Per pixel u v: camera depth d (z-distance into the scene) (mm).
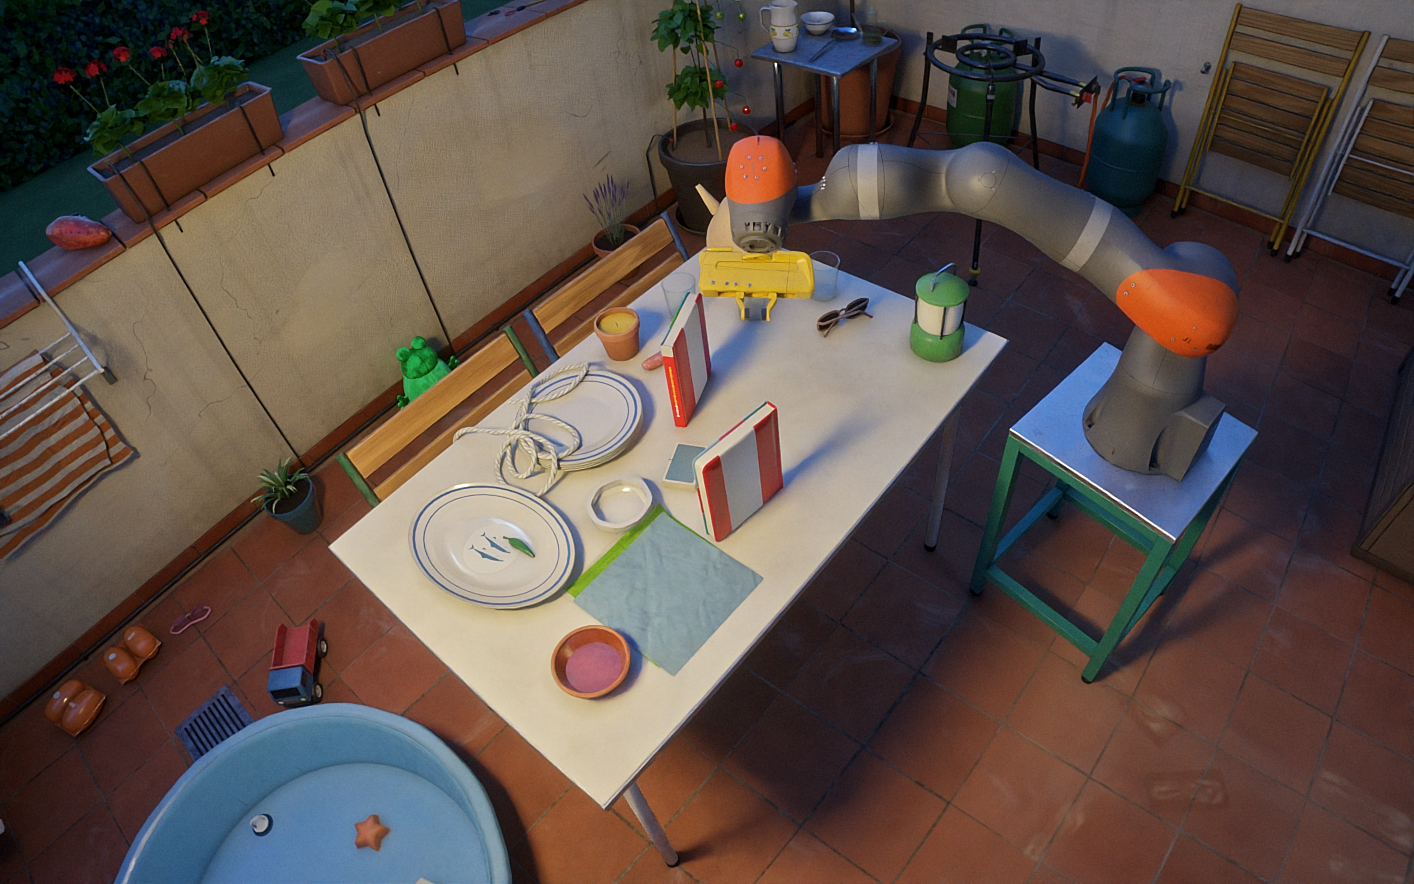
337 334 2507
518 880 1719
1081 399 1669
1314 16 2424
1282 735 1729
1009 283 2930
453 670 1280
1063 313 2796
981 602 2084
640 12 2848
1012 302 2857
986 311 2836
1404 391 2254
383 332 2648
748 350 1709
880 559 2205
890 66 3489
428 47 2303
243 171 1999
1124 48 2965
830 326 1704
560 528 1418
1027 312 2815
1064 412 1649
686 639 1275
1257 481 2229
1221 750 1731
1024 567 2138
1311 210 2845
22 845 1820
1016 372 2623
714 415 1594
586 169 3028
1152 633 1960
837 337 1710
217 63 1898
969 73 2506
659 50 3015
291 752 1852
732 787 1830
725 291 1418
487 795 1676
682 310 1500
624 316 1711
